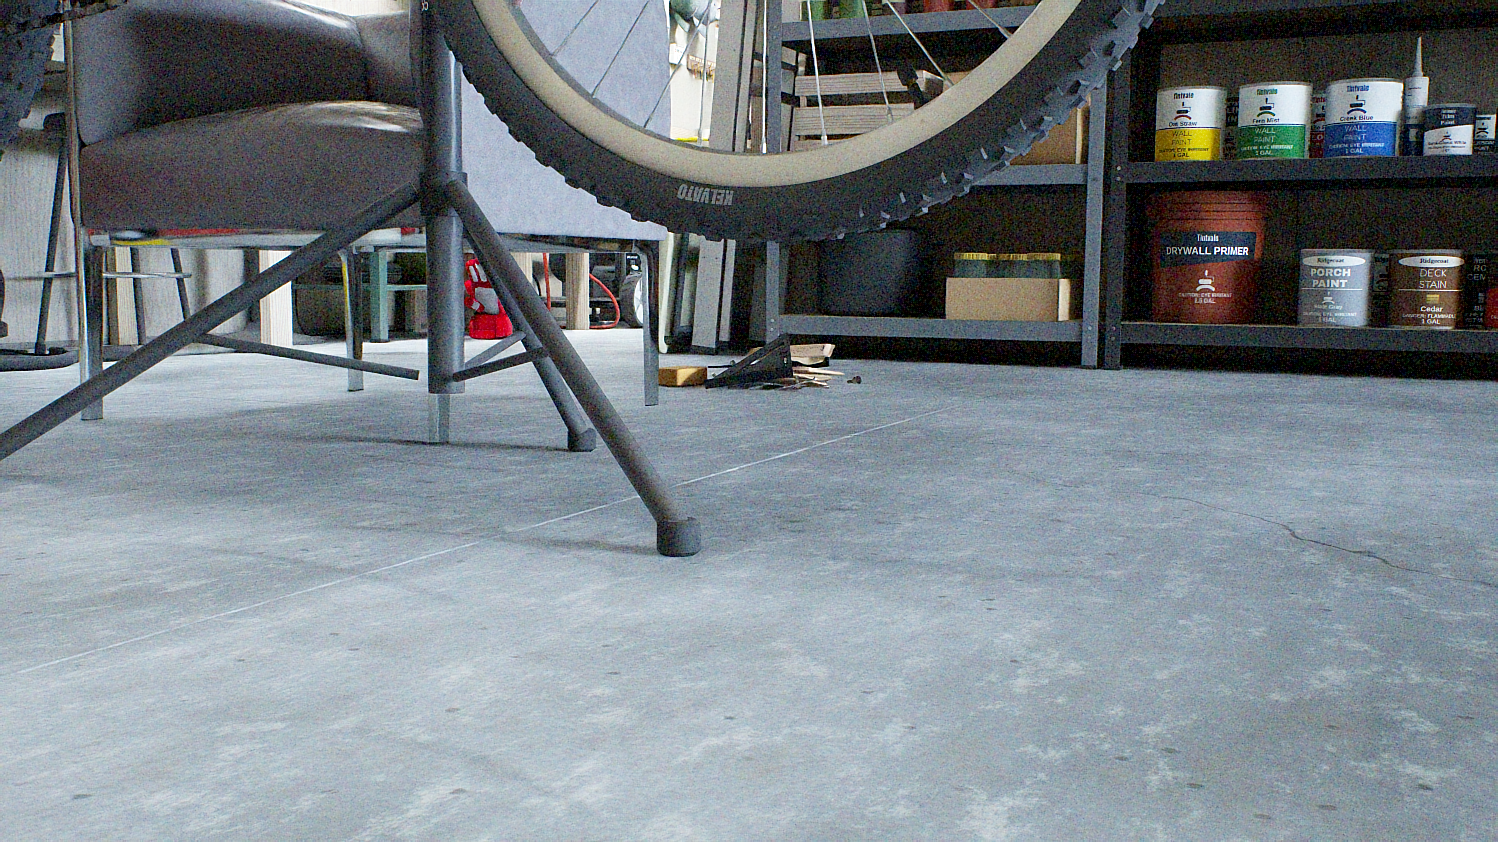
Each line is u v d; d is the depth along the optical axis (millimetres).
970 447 2017
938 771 704
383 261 4716
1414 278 3403
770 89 3982
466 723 772
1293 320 3910
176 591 1081
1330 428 2310
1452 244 3732
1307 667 897
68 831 620
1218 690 846
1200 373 3581
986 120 986
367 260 5560
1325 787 686
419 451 1923
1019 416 2462
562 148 1126
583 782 685
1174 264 3674
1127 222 4061
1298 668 894
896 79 3890
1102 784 688
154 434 2092
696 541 1230
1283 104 3477
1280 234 3903
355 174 1997
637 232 2467
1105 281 4108
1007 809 655
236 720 774
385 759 715
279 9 2481
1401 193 3771
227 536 1304
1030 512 1471
